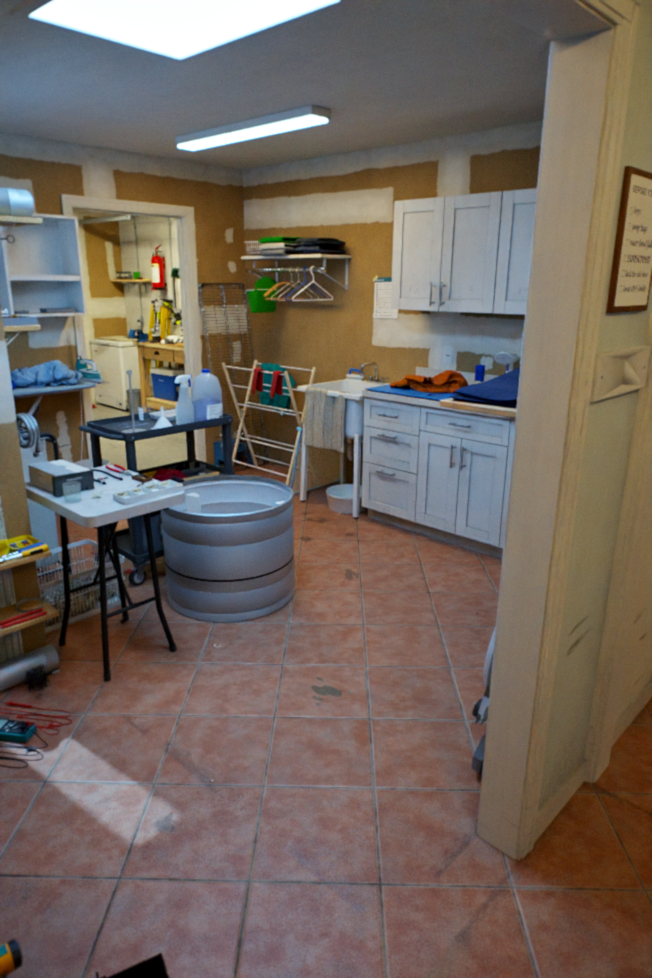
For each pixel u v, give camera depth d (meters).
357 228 4.767
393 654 2.925
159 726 2.443
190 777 2.193
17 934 1.664
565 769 2.051
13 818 2.021
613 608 1.992
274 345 5.627
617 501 1.875
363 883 1.812
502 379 2.107
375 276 4.747
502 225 3.673
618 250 1.487
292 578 3.420
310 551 4.032
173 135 4.174
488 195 3.692
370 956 1.616
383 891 1.788
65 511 2.507
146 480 2.811
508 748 1.818
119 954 1.616
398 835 1.969
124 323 8.793
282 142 4.361
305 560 3.902
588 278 1.410
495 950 1.633
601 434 1.677
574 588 1.771
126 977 1.295
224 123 3.845
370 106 3.448
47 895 1.770
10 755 2.289
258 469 5.775
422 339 4.588
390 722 2.474
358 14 2.260
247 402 5.490
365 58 2.706
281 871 1.847
